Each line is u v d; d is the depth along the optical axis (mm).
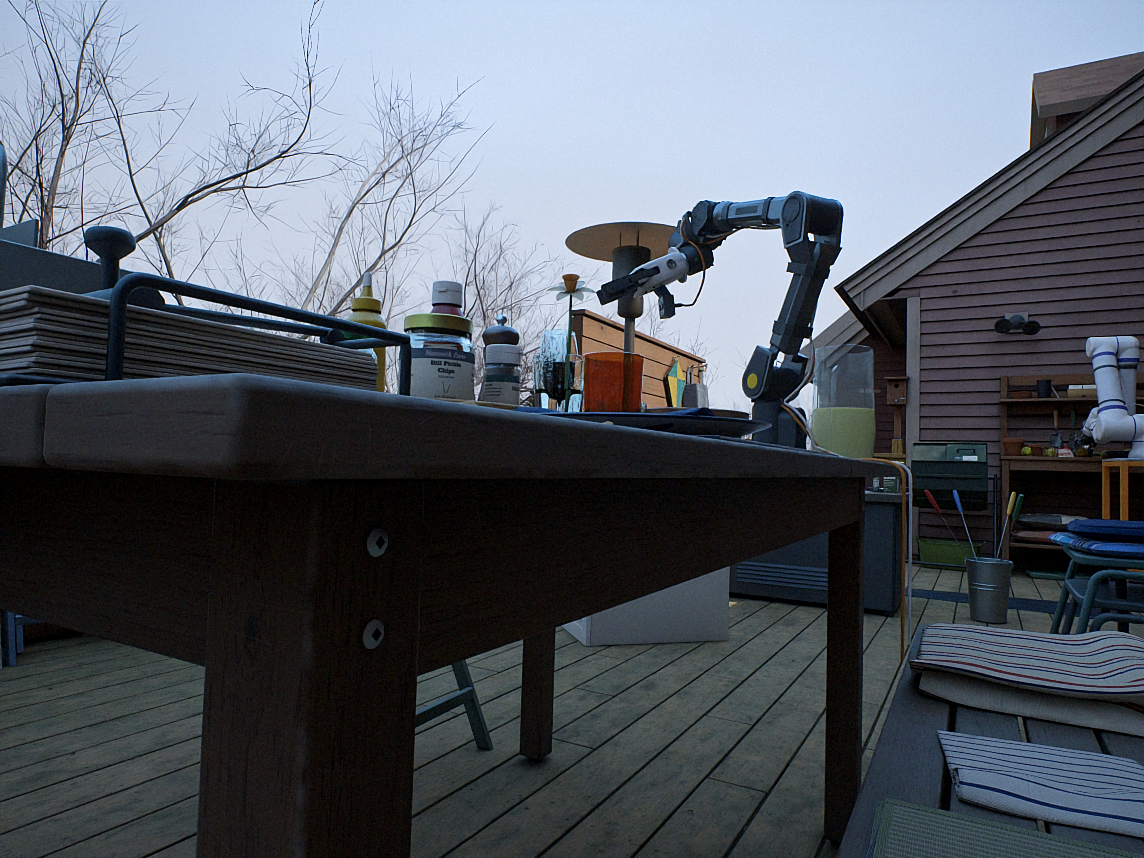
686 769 1721
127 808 1448
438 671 2461
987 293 5944
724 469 411
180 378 155
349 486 266
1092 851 509
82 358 270
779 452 523
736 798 1578
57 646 2618
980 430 5913
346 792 265
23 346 261
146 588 331
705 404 6646
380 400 177
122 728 1865
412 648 296
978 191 5944
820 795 1603
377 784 279
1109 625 3575
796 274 1173
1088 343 4859
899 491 3844
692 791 1613
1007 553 5242
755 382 1223
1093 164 5618
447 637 320
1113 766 669
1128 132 5517
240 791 263
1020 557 5724
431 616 310
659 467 328
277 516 261
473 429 208
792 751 1853
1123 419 4524
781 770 1733
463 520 329
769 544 803
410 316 767
